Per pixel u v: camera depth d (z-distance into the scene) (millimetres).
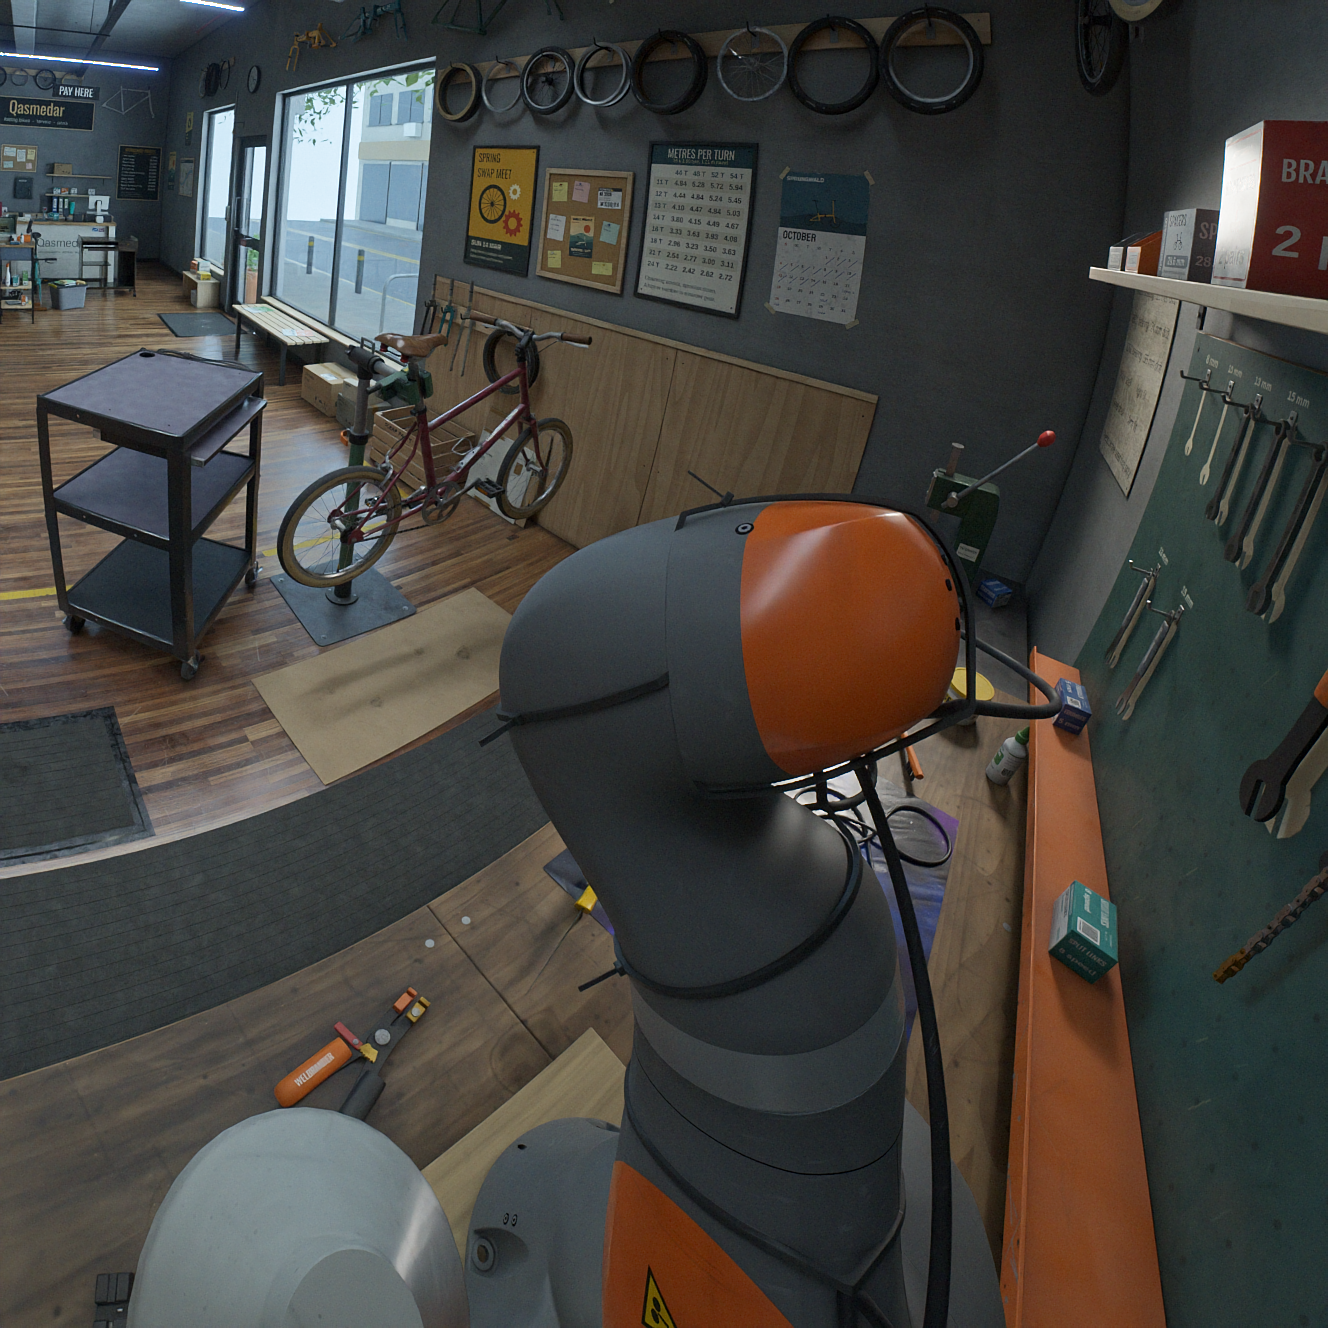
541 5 3005
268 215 6322
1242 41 297
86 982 618
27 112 9360
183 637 1651
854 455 1559
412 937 414
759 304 1973
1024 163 1085
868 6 1530
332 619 2124
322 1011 318
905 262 1463
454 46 3666
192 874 964
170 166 10346
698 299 2215
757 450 1913
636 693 167
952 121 1299
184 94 9671
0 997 533
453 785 1315
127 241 7655
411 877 997
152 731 1452
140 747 1378
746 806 158
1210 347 337
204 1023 292
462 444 3339
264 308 5952
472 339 3477
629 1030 262
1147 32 628
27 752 1250
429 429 1943
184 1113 200
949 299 1315
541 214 3036
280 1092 224
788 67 1793
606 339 2631
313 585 1778
